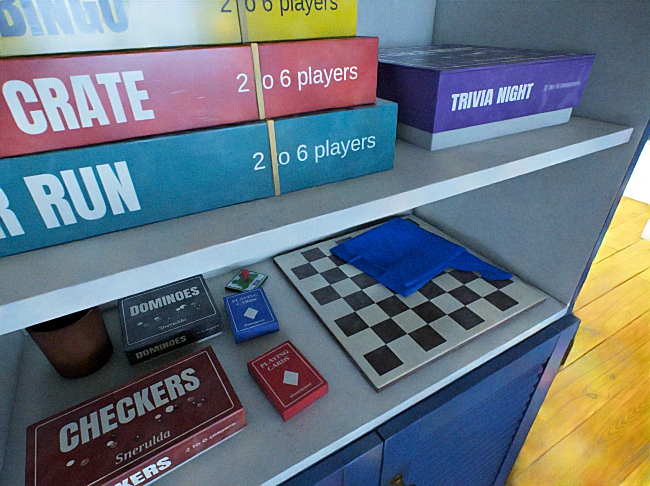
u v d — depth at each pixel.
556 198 0.562
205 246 0.240
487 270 0.642
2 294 0.202
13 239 0.231
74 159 0.227
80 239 0.250
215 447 0.412
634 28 0.427
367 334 0.535
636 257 2.219
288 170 0.298
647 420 1.347
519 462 1.232
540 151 0.384
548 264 0.604
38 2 0.197
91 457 0.362
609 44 0.452
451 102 0.368
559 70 0.420
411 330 0.540
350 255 0.702
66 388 0.482
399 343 0.520
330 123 0.296
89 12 0.209
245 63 0.253
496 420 0.630
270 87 0.269
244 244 0.251
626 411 1.379
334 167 0.318
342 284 0.635
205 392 0.422
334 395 0.465
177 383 0.433
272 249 0.265
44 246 0.241
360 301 0.597
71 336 0.457
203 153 0.261
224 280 0.671
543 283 0.622
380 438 0.447
